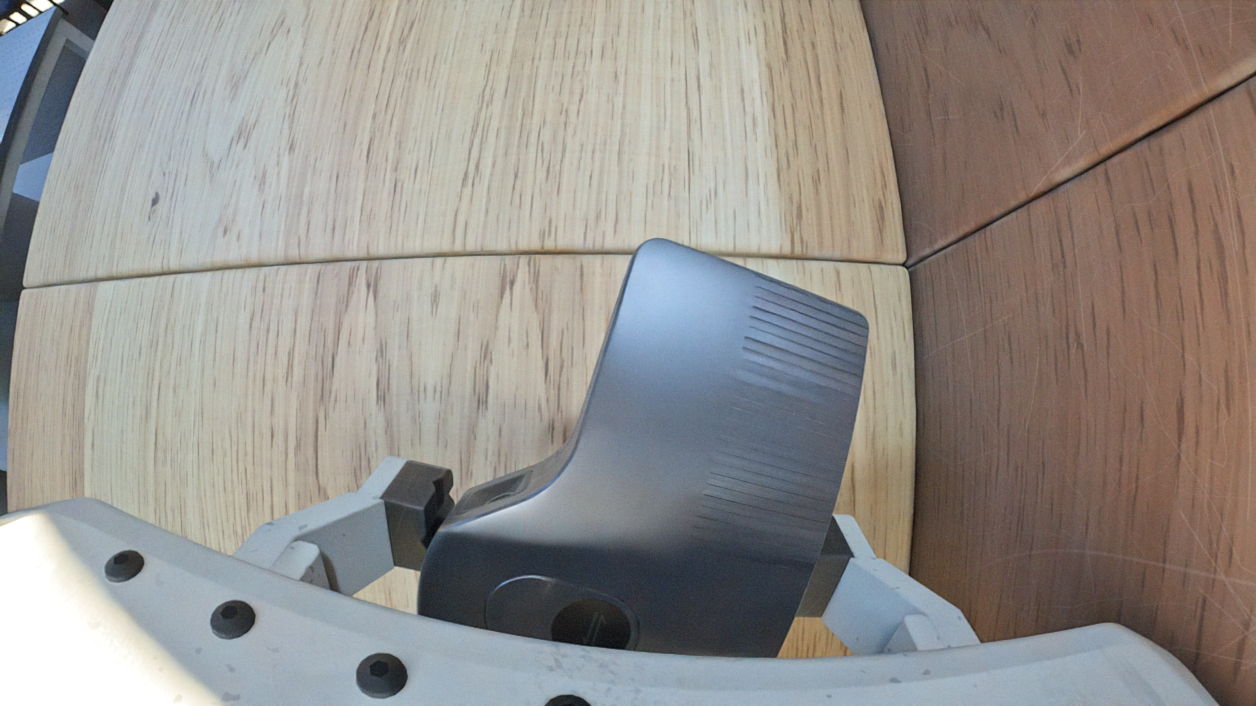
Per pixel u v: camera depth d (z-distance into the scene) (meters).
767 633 0.084
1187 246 0.059
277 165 0.173
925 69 0.145
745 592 0.084
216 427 0.160
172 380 0.162
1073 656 0.052
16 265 0.935
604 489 0.081
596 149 0.173
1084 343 0.087
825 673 0.053
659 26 0.180
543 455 0.161
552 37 0.179
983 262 0.126
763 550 0.085
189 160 0.174
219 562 0.051
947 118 0.136
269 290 0.167
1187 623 0.052
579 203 0.171
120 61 0.184
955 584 0.129
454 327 0.166
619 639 0.081
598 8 0.181
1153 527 0.064
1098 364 0.082
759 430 0.086
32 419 0.159
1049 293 0.098
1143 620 0.061
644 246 0.089
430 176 0.172
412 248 0.169
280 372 0.163
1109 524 0.075
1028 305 0.106
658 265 0.089
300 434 0.161
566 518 0.080
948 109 0.135
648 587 0.081
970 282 0.133
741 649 0.084
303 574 0.061
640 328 0.086
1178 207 0.060
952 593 0.130
